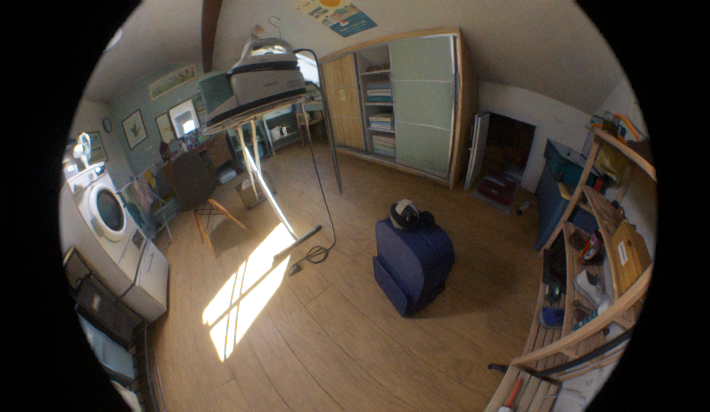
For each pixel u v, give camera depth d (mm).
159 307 623
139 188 934
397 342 637
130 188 846
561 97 598
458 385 418
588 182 439
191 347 538
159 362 353
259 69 412
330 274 969
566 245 447
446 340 596
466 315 662
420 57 992
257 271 1015
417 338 635
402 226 528
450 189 1457
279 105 635
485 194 1318
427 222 583
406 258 539
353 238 1168
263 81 426
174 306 735
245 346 623
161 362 362
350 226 1261
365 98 1719
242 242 1244
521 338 467
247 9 627
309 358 604
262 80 422
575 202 463
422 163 1567
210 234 1370
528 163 1212
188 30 580
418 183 1599
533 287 638
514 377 272
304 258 1060
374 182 1694
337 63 1582
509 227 1020
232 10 578
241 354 584
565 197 540
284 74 460
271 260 1082
